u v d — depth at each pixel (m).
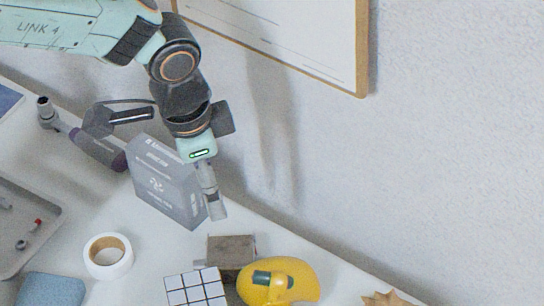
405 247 1.130
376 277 1.210
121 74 1.316
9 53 1.504
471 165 0.969
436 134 0.975
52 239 1.256
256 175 1.248
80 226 1.259
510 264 1.024
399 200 1.082
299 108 1.099
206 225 1.217
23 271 1.236
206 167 1.010
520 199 0.953
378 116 1.017
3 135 1.385
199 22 1.092
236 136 1.222
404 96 0.971
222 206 1.045
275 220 1.286
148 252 1.212
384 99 0.994
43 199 1.271
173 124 0.969
